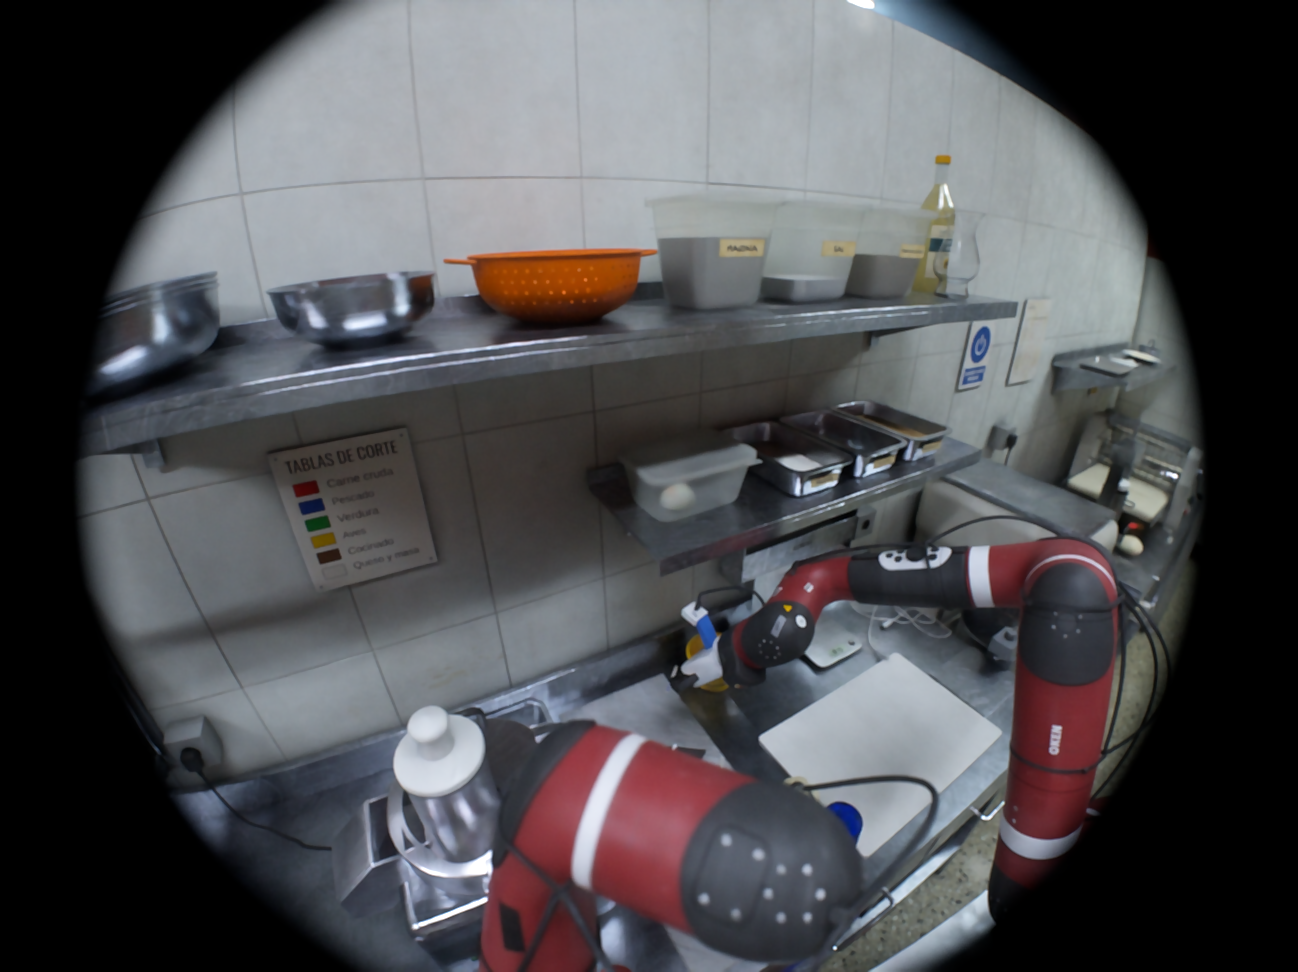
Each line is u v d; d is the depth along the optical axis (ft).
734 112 2.786
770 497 3.096
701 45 2.537
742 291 2.476
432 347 1.753
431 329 2.132
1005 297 4.856
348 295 1.605
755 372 3.635
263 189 1.925
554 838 0.939
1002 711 3.653
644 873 0.863
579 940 1.082
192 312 1.476
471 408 2.769
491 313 2.542
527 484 3.117
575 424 3.113
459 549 3.070
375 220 2.197
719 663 2.898
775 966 2.442
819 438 3.410
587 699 3.969
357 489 2.608
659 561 2.529
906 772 3.229
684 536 2.709
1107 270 5.975
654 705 3.904
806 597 2.620
